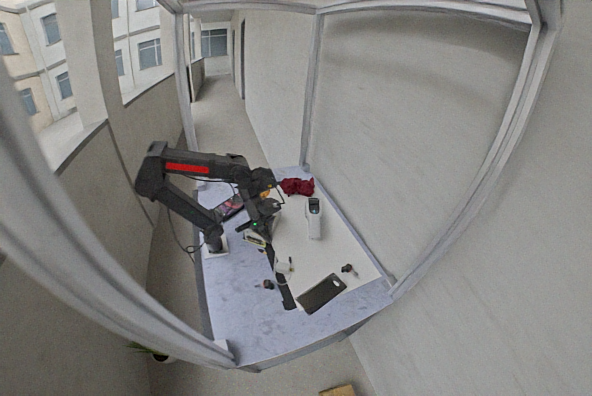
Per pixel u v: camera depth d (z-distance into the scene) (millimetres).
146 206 1490
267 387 864
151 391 669
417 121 480
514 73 198
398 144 569
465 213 340
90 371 352
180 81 615
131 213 1238
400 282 550
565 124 134
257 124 2960
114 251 913
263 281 588
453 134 386
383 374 775
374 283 642
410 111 493
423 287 545
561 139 148
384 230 706
